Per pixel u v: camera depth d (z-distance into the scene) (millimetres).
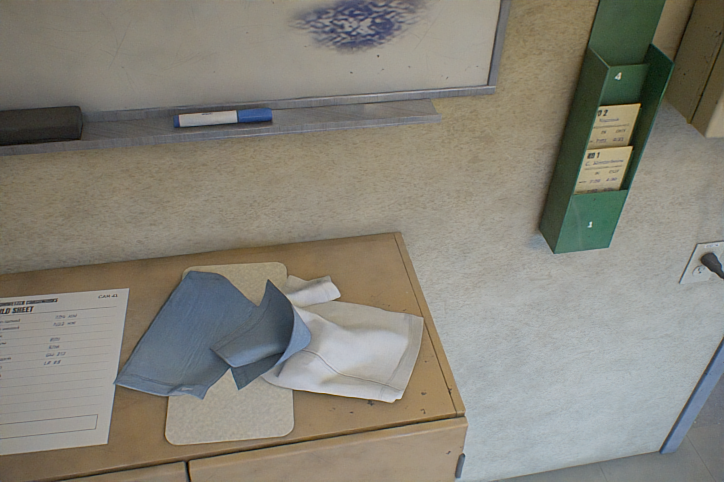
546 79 1101
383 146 1118
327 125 977
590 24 1053
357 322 1069
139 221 1113
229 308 1067
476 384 1609
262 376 977
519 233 1314
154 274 1136
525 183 1235
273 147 1076
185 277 1124
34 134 904
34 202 1050
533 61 1074
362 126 990
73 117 916
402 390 972
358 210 1194
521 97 1113
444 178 1188
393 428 941
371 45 982
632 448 1981
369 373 995
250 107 1001
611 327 1575
